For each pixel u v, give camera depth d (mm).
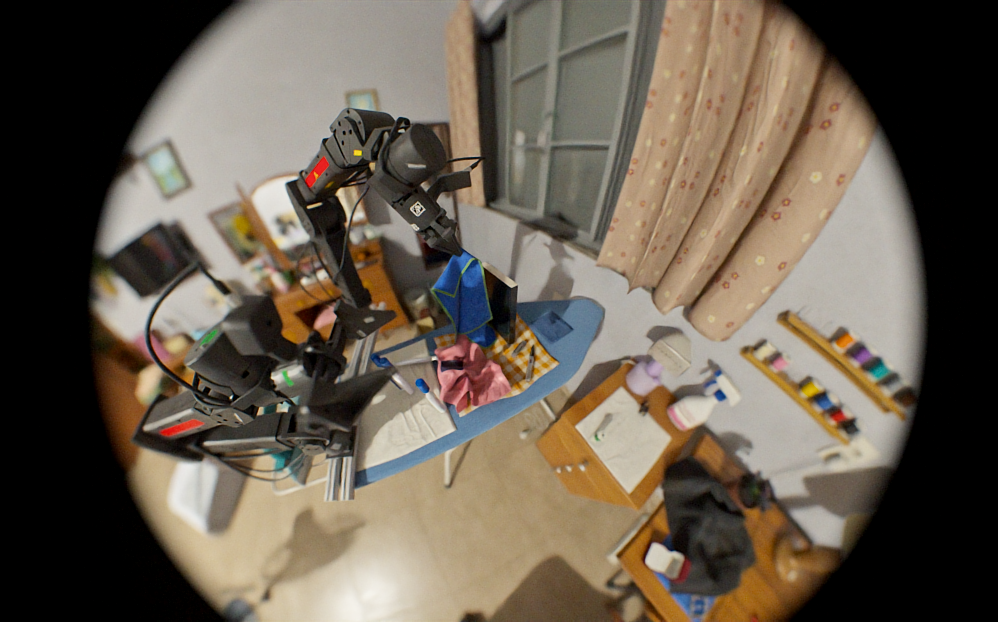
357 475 268
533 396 426
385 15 422
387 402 394
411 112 920
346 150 159
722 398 328
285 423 192
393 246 1491
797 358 212
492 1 383
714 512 222
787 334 229
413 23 518
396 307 1422
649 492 335
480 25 520
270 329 116
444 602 403
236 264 791
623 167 529
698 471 315
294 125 602
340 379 425
